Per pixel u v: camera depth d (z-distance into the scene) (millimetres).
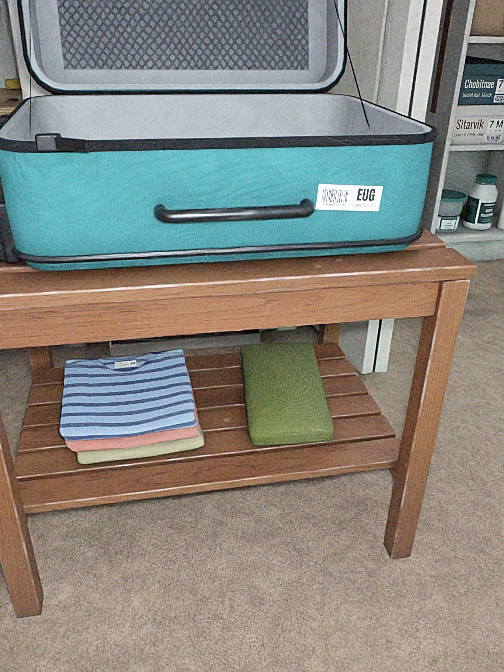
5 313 625
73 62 911
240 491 1069
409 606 870
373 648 811
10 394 1319
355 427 956
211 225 650
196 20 925
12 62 1811
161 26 918
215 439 923
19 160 585
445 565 935
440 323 734
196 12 928
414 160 663
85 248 635
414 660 798
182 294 646
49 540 964
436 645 817
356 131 890
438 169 1873
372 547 964
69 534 975
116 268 673
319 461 883
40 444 905
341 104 929
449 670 786
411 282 698
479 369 1450
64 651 799
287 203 654
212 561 933
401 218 693
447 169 2243
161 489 826
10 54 1800
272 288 664
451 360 766
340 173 650
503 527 1007
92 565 922
